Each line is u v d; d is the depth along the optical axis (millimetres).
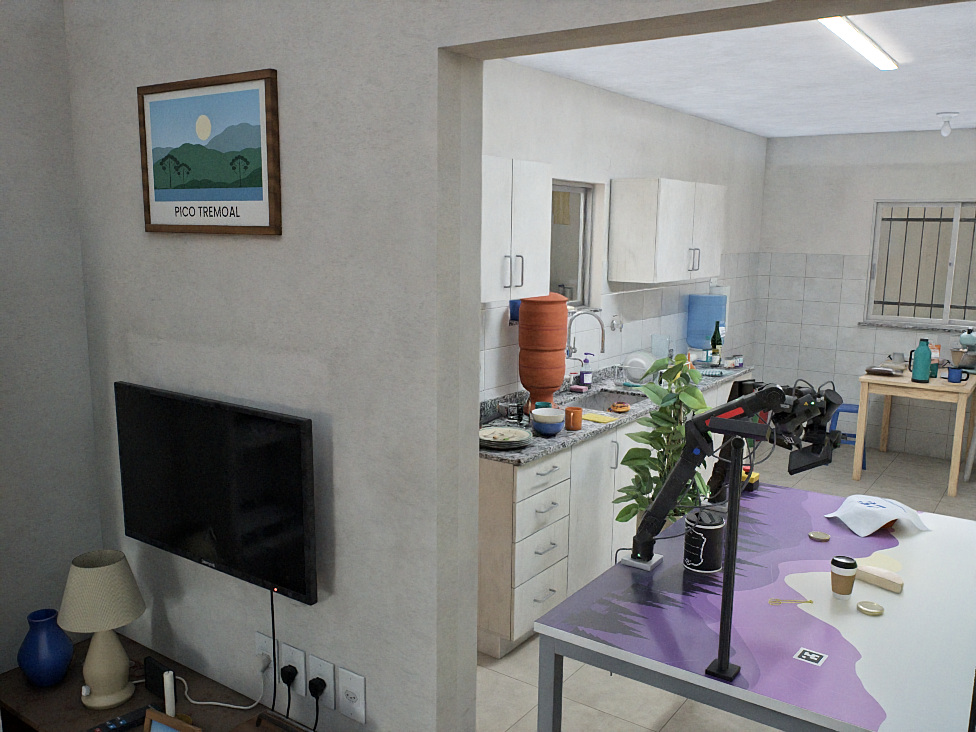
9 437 2301
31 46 2235
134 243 2253
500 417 4096
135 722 2088
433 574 1794
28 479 2357
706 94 4925
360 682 1962
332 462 1927
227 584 2223
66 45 2308
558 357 4137
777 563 2480
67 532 2468
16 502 2337
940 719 1698
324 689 2039
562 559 3765
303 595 1902
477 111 1726
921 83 4464
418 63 1632
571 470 3739
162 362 2254
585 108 4649
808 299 7203
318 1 1758
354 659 1976
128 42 2148
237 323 2053
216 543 2063
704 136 6085
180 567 2338
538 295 3849
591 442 3868
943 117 5569
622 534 4264
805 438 2338
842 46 3592
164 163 2104
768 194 7279
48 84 2281
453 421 1778
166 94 2062
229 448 1979
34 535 2388
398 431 1796
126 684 2215
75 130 2340
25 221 2272
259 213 1928
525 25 1487
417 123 1654
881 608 2169
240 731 1853
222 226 2001
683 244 5164
